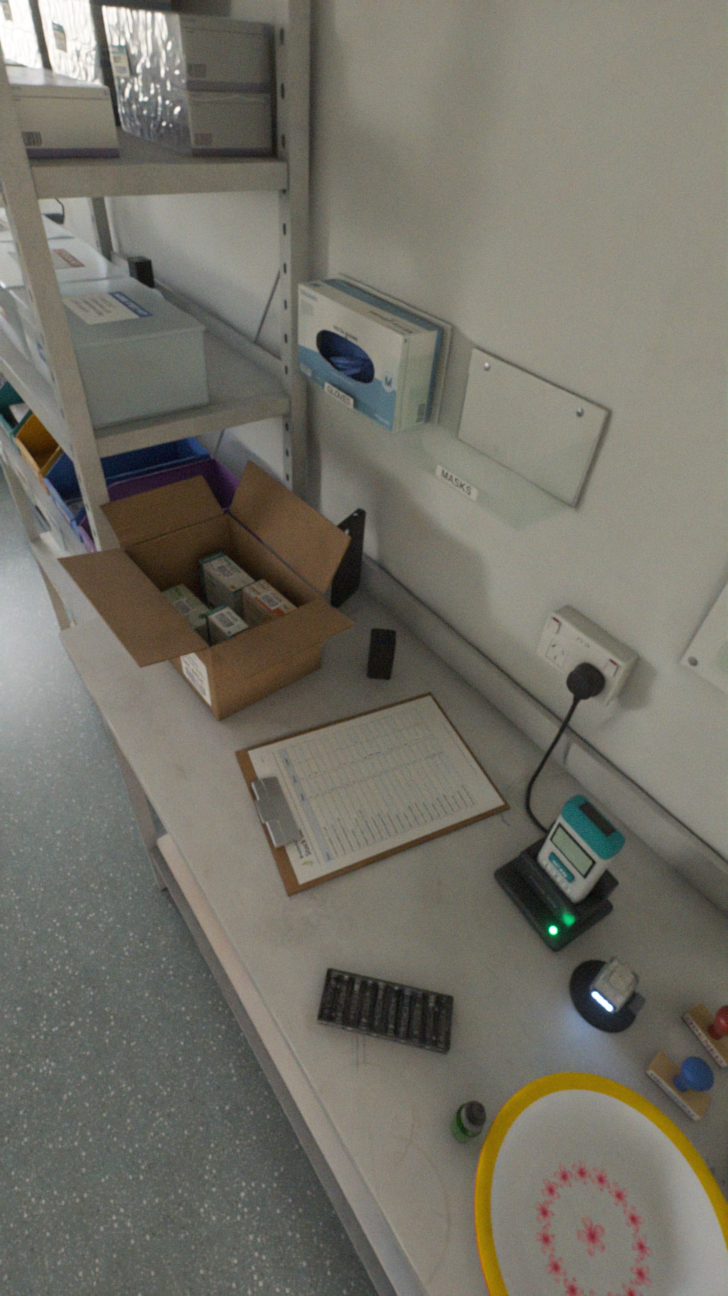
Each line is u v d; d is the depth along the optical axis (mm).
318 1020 653
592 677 763
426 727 951
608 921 761
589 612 793
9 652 2230
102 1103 1331
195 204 1198
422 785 876
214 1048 1413
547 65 594
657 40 519
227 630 893
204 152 844
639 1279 539
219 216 1146
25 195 721
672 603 694
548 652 829
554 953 729
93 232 1541
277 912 741
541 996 695
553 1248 548
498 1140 564
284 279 975
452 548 962
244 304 1189
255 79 831
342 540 899
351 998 679
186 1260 1175
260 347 1200
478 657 987
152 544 1004
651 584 706
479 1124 558
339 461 1125
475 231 722
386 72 741
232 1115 1330
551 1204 568
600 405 676
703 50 497
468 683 1028
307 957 708
